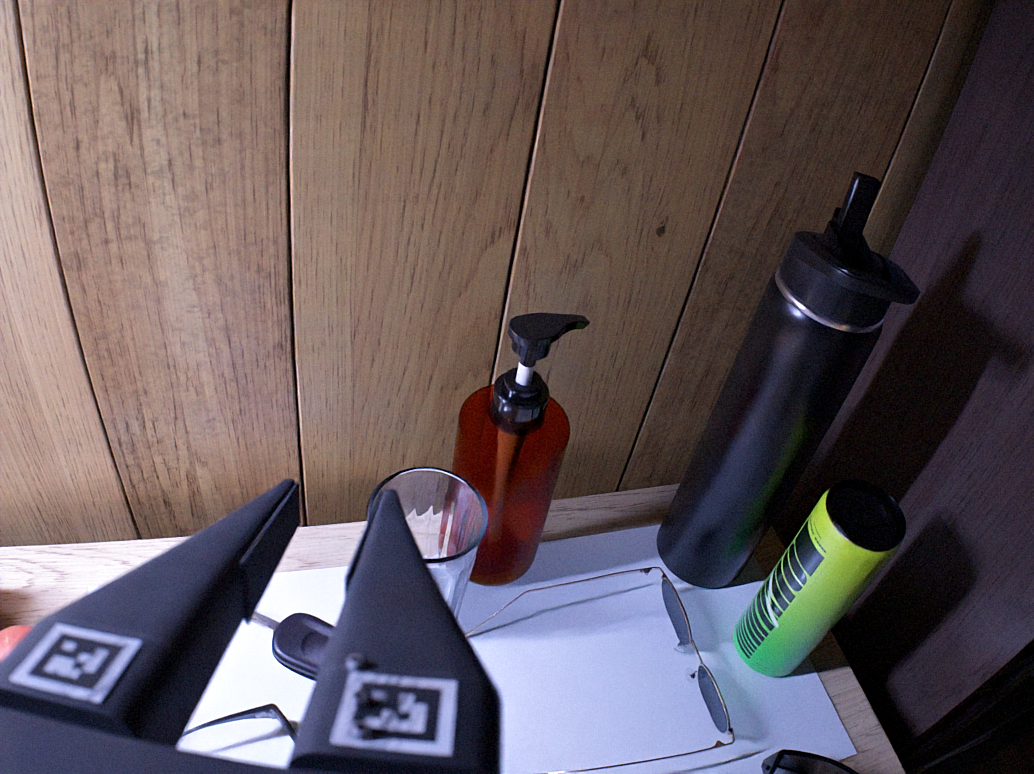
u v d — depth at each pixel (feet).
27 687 0.328
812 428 1.410
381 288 1.476
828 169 1.568
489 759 0.344
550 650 1.597
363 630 0.437
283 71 1.129
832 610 1.408
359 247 1.398
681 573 1.769
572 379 1.800
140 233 1.242
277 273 1.384
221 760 0.302
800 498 2.155
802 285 1.265
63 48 0.980
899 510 1.364
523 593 1.598
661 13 1.229
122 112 1.086
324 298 1.454
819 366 1.306
